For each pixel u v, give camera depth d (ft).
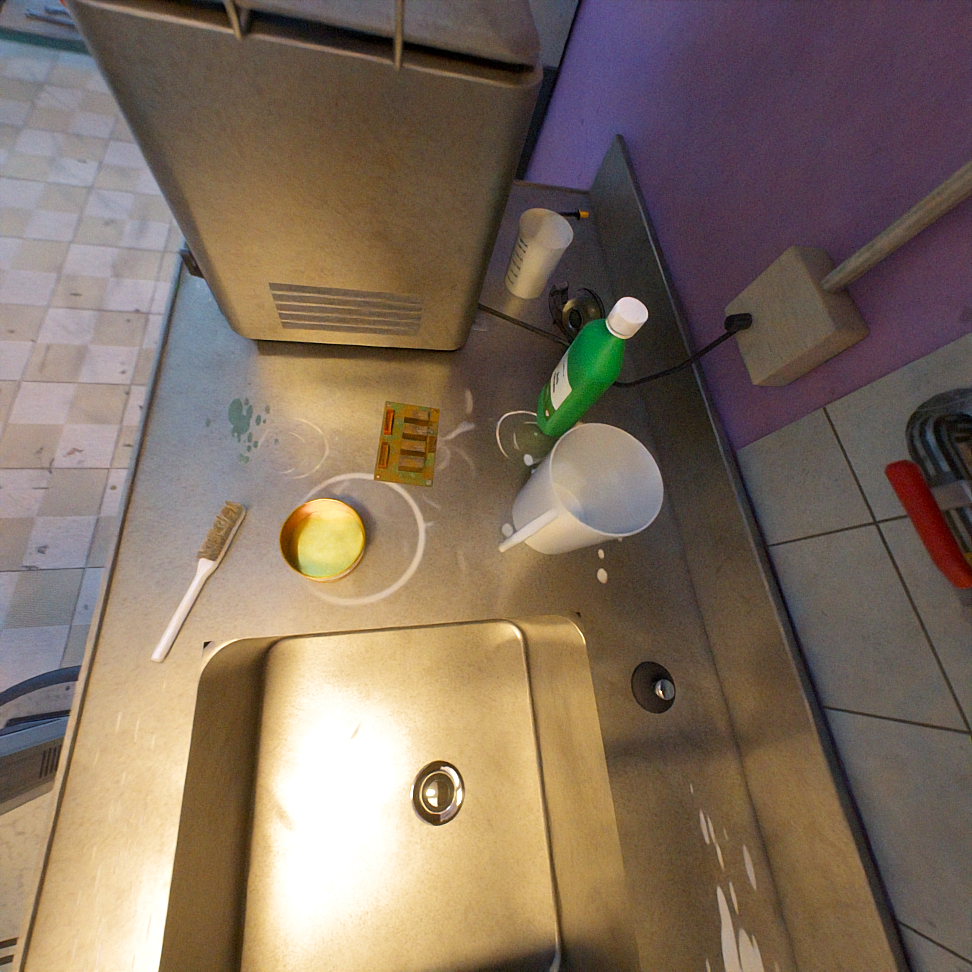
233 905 1.463
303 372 1.637
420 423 1.626
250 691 1.667
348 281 1.351
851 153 1.127
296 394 1.596
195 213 1.100
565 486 1.669
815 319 1.102
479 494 1.587
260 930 1.522
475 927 1.640
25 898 2.277
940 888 0.939
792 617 1.274
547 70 2.909
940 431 0.840
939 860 0.940
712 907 1.235
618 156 2.095
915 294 0.994
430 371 1.754
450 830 1.740
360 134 0.954
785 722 1.246
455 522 1.527
